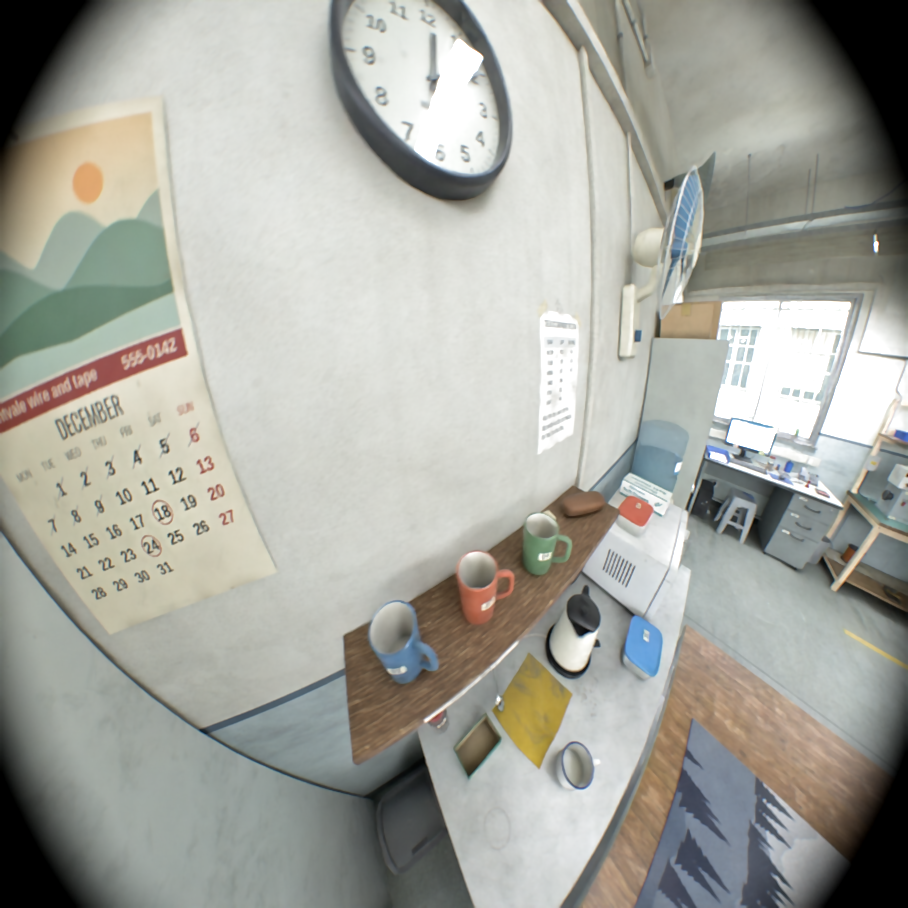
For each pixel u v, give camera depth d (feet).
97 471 0.293
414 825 1.389
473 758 1.310
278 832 0.729
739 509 4.884
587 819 0.802
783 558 2.924
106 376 0.276
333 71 0.358
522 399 1.382
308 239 0.566
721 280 4.242
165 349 0.387
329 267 0.637
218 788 0.556
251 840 0.544
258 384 0.613
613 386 2.307
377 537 1.066
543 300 1.256
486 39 0.461
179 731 0.514
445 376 1.035
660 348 2.986
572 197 1.149
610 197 1.405
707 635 2.904
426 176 0.626
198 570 0.583
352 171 0.556
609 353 2.028
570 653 1.647
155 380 0.385
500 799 1.046
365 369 0.826
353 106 0.420
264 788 0.839
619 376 2.372
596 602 2.320
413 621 0.961
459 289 0.941
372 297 0.756
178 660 0.558
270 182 0.432
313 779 1.337
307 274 0.604
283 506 0.769
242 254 0.462
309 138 0.440
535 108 0.792
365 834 1.556
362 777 1.805
